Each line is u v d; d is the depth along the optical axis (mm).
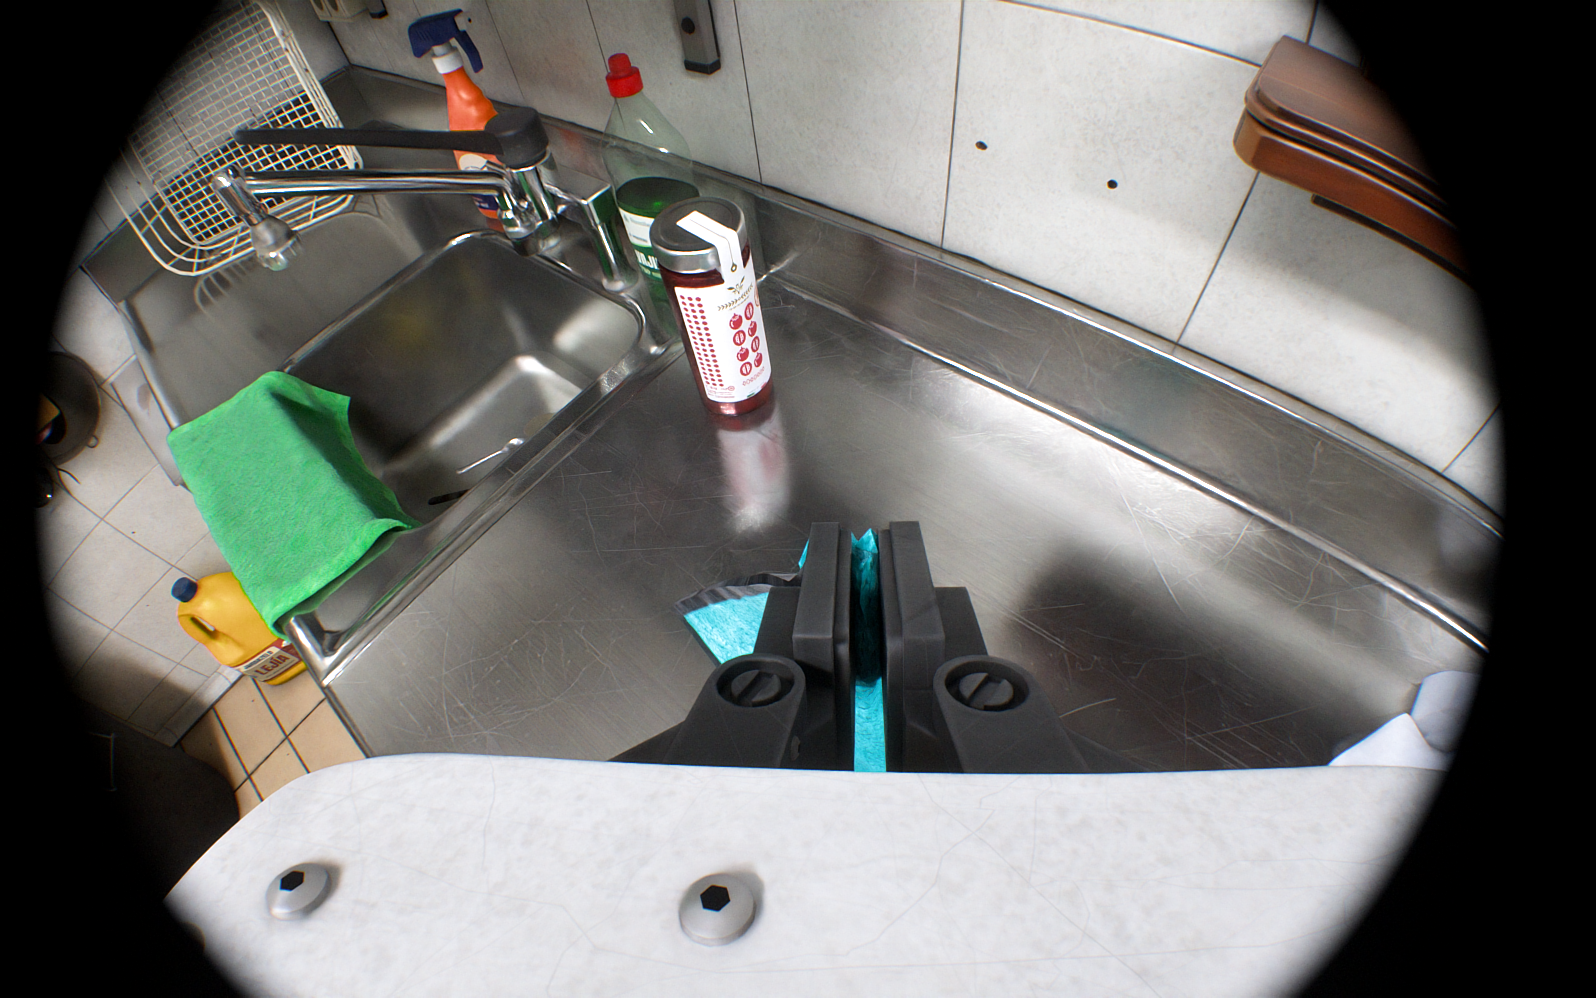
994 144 438
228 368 771
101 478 1041
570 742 454
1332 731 386
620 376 659
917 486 536
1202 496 497
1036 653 448
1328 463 412
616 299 736
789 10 461
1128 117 364
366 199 963
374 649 513
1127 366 479
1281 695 406
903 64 437
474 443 970
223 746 1359
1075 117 386
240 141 438
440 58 673
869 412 586
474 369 983
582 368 970
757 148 596
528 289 893
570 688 476
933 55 417
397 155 1036
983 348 568
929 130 464
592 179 648
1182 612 449
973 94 420
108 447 1032
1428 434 357
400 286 831
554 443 616
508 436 970
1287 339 391
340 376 822
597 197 638
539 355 1027
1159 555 475
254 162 934
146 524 1155
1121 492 509
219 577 1233
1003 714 67
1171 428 490
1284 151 240
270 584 554
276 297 846
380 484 740
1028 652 449
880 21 423
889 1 407
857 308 643
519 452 620
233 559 577
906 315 604
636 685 471
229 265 926
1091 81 363
